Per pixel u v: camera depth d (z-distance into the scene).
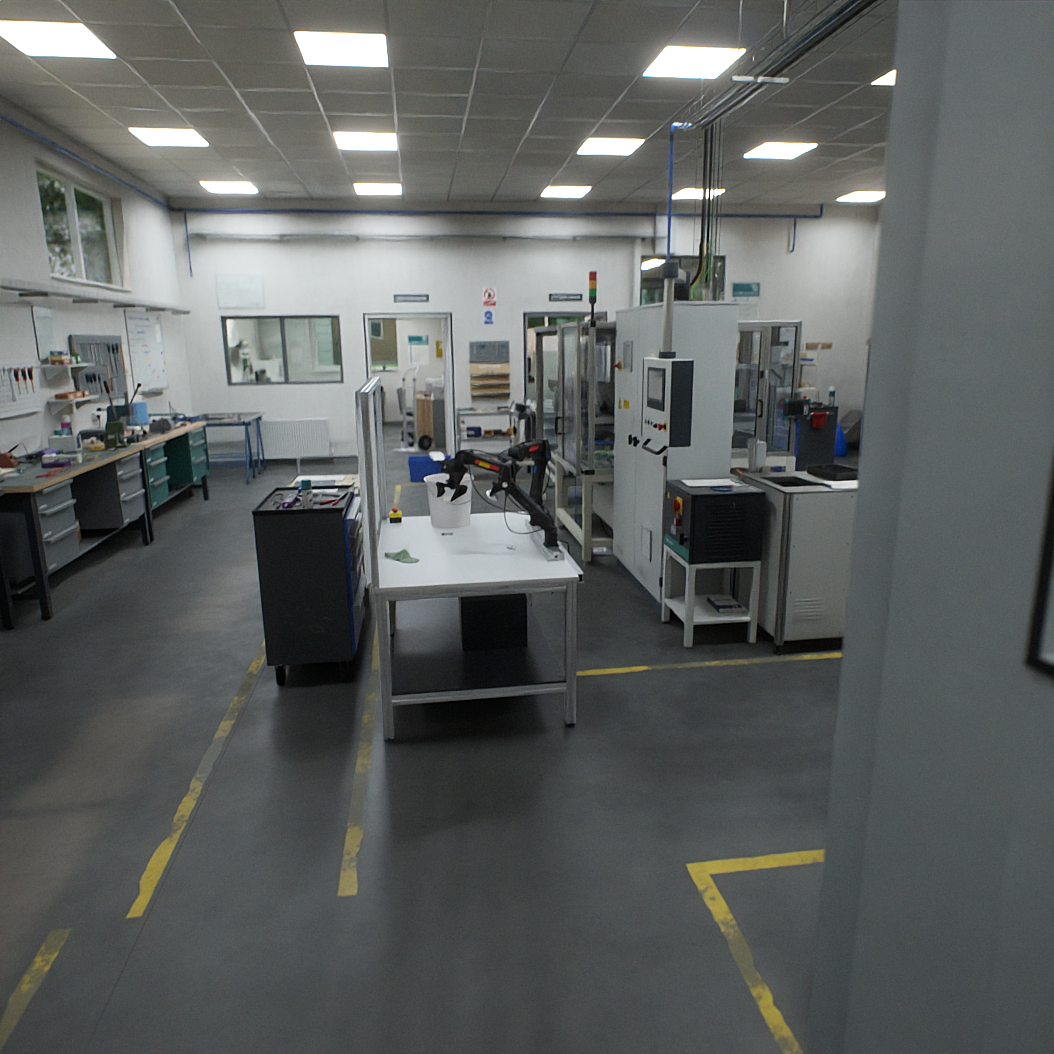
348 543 3.795
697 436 4.595
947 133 1.102
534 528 4.036
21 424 6.112
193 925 2.322
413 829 2.771
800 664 4.134
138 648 4.459
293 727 3.519
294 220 10.357
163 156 7.874
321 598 3.831
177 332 10.223
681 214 10.969
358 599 3.989
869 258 11.574
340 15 4.551
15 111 6.218
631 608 5.029
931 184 1.138
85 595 5.420
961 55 1.068
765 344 6.089
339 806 2.914
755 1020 1.975
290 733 3.465
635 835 2.723
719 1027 1.956
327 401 10.951
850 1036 1.473
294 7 4.433
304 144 7.490
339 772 3.145
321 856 2.630
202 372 10.631
